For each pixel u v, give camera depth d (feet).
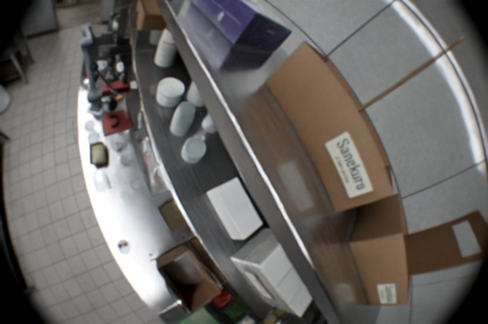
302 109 0.559
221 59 0.551
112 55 2.961
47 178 2.512
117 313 2.182
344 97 0.431
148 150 2.850
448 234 0.266
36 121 2.481
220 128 0.502
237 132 0.449
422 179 0.665
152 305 1.588
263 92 0.603
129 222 2.118
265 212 0.465
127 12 2.131
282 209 0.414
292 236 0.411
